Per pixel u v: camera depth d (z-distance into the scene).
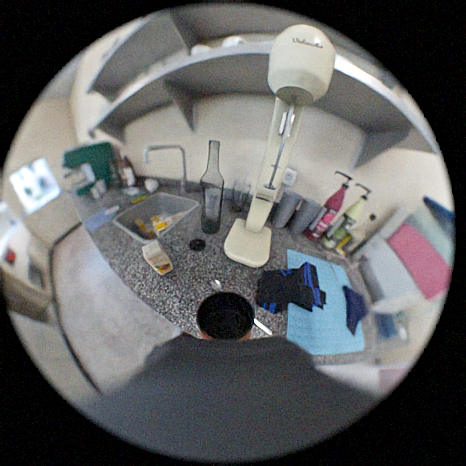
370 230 0.346
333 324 0.164
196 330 0.172
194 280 0.257
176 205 0.637
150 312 0.757
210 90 0.252
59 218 0.836
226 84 0.208
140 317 0.696
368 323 0.132
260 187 0.271
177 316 0.187
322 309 0.198
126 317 0.651
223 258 0.320
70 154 0.278
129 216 0.470
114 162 0.593
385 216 0.255
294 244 0.398
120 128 0.478
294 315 0.199
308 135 0.284
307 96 0.071
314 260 0.337
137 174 0.796
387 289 0.158
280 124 0.154
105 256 0.248
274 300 0.228
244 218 0.492
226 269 0.293
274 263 0.322
